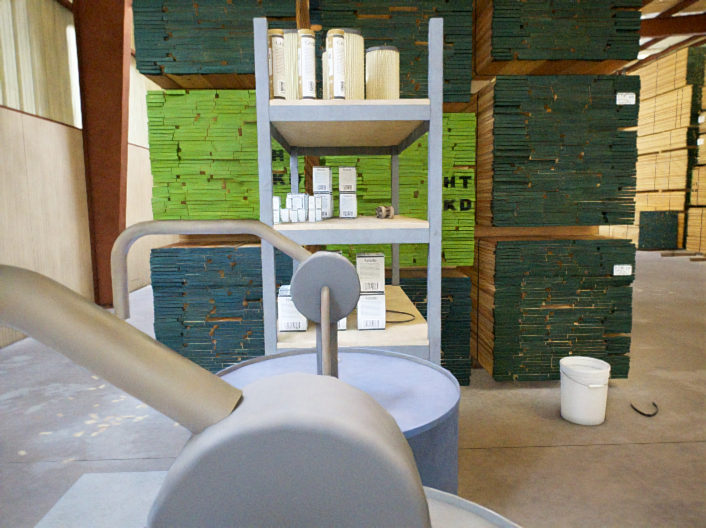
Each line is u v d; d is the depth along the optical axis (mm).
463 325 3706
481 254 4103
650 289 8241
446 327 3709
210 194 3497
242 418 213
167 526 211
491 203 3704
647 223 14301
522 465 2788
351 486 212
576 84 3594
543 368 3838
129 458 2918
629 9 3594
